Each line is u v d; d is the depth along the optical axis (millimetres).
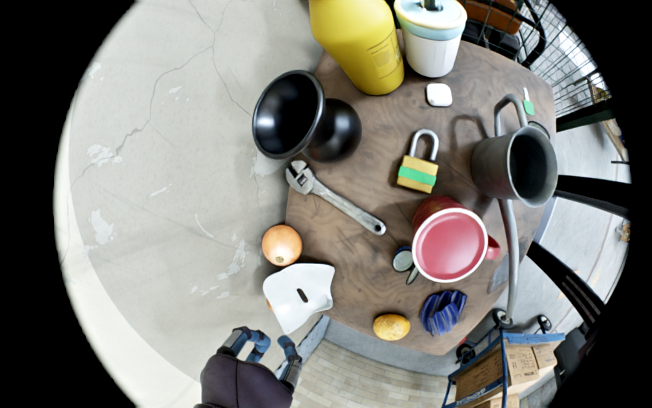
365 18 79
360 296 298
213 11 61
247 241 291
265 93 141
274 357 528
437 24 73
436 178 213
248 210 276
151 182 105
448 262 137
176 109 106
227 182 218
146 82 52
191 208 169
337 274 310
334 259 306
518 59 274
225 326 254
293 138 180
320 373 1088
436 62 136
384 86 190
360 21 81
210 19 68
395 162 233
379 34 96
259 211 303
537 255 356
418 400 743
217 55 115
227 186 220
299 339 785
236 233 261
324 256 315
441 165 206
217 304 233
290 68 234
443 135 197
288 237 279
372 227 256
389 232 255
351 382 1025
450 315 204
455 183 202
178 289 152
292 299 312
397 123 221
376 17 79
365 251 277
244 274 299
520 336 382
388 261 263
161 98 81
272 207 335
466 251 128
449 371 960
